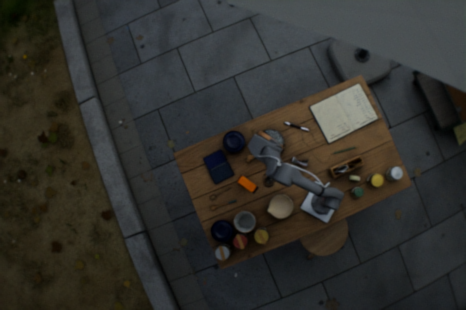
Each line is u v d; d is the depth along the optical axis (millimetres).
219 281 2662
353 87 2005
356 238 2621
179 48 2933
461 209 2568
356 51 2669
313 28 603
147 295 2576
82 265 2584
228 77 2864
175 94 2882
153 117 2872
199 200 2003
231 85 2854
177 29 2959
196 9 2970
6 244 2588
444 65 556
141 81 2922
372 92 2755
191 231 2730
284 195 1907
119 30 3007
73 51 2893
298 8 603
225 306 2632
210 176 2015
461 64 548
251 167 2003
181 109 2861
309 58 2832
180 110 2861
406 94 2729
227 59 2885
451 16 541
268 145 1588
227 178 2006
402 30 567
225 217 1979
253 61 2865
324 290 2588
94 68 2976
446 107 2461
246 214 1968
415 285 2525
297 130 2009
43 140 2742
